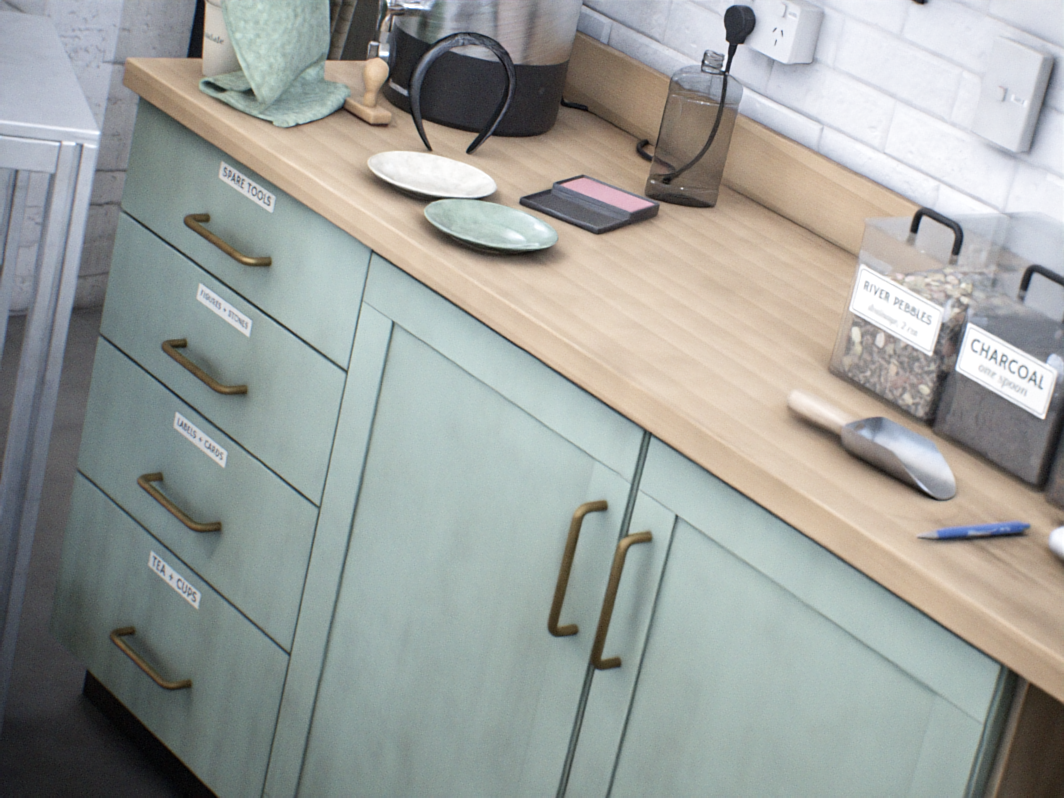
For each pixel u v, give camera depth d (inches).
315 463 120.10
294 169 118.92
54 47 124.63
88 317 192.85
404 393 114.88
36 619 148.63
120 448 132.66
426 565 114.25
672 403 101.45
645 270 116.11
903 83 123.84
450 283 110.84
